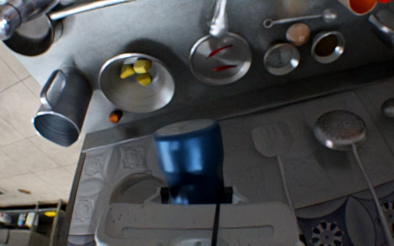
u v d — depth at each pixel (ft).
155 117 2.351
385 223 0.985
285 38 1.729
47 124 1.860
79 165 2.397
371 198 1.296
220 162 0.901
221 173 0.938
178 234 0.667
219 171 0.914
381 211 1.035
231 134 2.041
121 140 2.301
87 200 2.072
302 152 1.709
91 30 1.620
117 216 0.727
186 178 0.859
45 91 1.511
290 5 1.511
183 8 1.539
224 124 2.135
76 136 1.888
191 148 0.826
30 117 6.279
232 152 1.924
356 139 1.338
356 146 1.344
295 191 1.543
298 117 1.918
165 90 1.927
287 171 1.659
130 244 0.577
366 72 1.843
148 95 2.026
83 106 1.843
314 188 1.505
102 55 1.801
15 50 1.503
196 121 1.009
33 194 10.807
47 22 1.510
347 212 1.313
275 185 1.624
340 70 1.968
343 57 1.851
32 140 7.157
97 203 2.016
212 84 2.024
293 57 1.755
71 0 1.419
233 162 1.862
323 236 1.283
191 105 2.288
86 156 2.458
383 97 1.719
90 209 1.996
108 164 2.279
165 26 1.643
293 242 0.597
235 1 1.503
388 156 1.411
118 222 0.700
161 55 1.838
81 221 1.939
